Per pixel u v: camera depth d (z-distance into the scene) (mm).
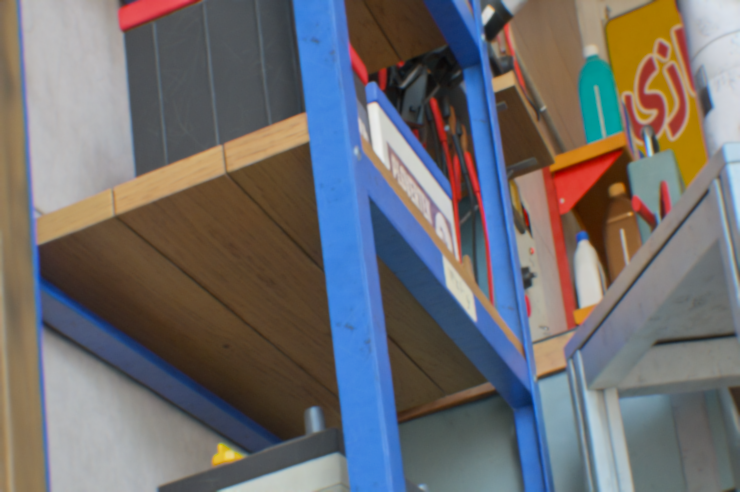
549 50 5271
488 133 1971
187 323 1563
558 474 1899
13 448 680
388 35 1970
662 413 1872
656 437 1868
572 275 4732
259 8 1410
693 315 1676
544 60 5095
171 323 1556
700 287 1479
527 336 1869
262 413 1835
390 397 1230
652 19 6205
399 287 1586
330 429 1294
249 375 1720
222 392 1750
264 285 1519
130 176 1673
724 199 1373
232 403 1787
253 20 1409
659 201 1991
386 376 1231
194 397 1639
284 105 1379
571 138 5369
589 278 4485
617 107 4582
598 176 4510
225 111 1397
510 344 1774
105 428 1495
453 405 1961
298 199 1373
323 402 1842
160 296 1495
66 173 1525
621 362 1626
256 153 1299
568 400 1915
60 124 1533
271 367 1712
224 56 1411
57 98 1539
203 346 1623
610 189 4537
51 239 1351
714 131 1607
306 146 1292
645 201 2095
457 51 1961
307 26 1304
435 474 1953
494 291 3076
